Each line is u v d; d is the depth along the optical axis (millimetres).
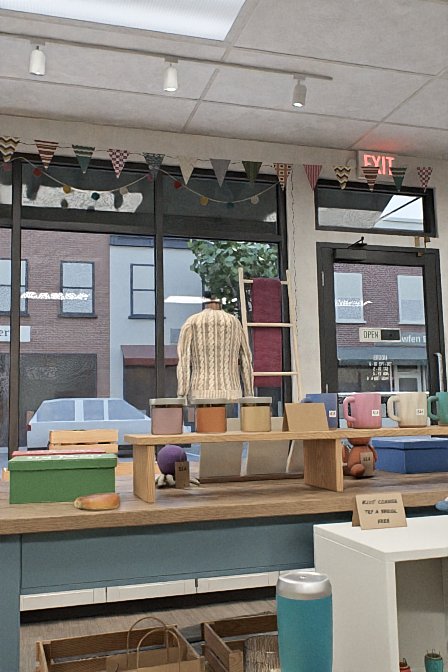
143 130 4376
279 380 4351
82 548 1397
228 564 1482
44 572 1371
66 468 1550
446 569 1527
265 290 4389
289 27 3250
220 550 1480
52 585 1372
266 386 4315
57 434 3613
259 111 4156
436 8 3119
